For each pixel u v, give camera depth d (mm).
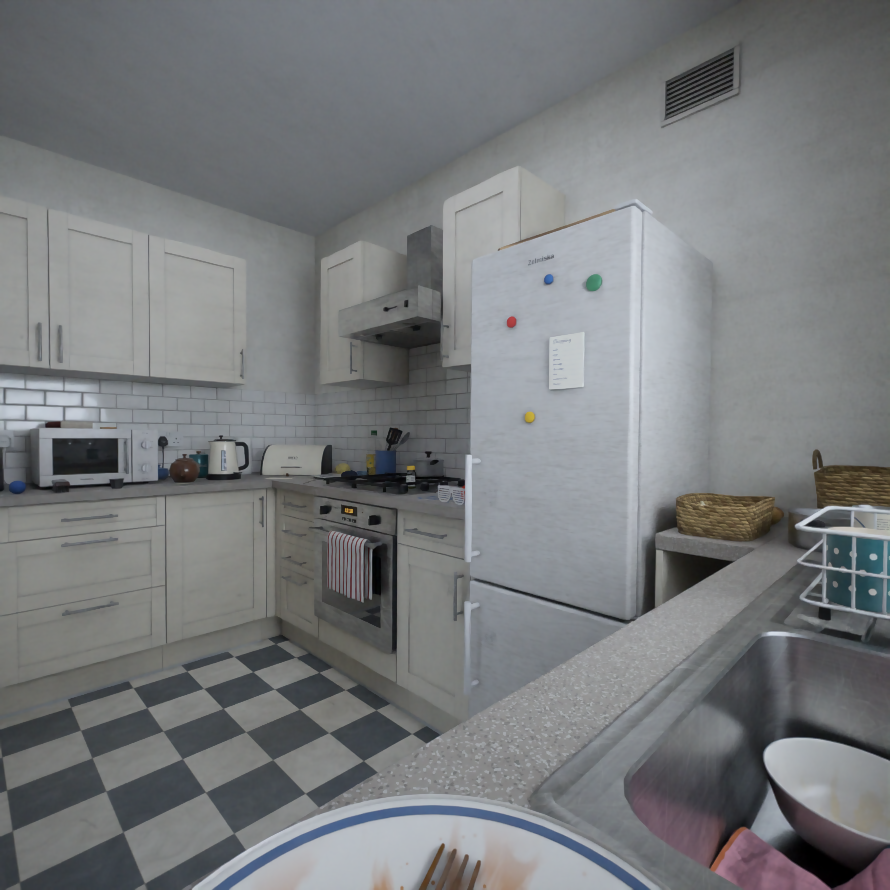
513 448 1497
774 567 926
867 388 1391
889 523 913
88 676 2195
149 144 2407
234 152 2470
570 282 1352
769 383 1557
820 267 1463
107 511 2184
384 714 2038
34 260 2180
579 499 1340
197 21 1691
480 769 359
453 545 1762
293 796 1573
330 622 2292
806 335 1488
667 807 394
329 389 3394
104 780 1642
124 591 2230
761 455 1575
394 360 2720
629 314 1236
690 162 1717
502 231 1902
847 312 1420
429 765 363
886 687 548
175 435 2860
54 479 2165
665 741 397
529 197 1888
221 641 2600
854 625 652
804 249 1490
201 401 2991
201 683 2284
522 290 1467
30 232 2169
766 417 1564
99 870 1304
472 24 1696
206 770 1693
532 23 1690
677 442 1452
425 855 259
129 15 1669
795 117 1502
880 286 1369
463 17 1668
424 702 1967
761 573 885
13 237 2136
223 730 1922
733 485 1633
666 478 1399
